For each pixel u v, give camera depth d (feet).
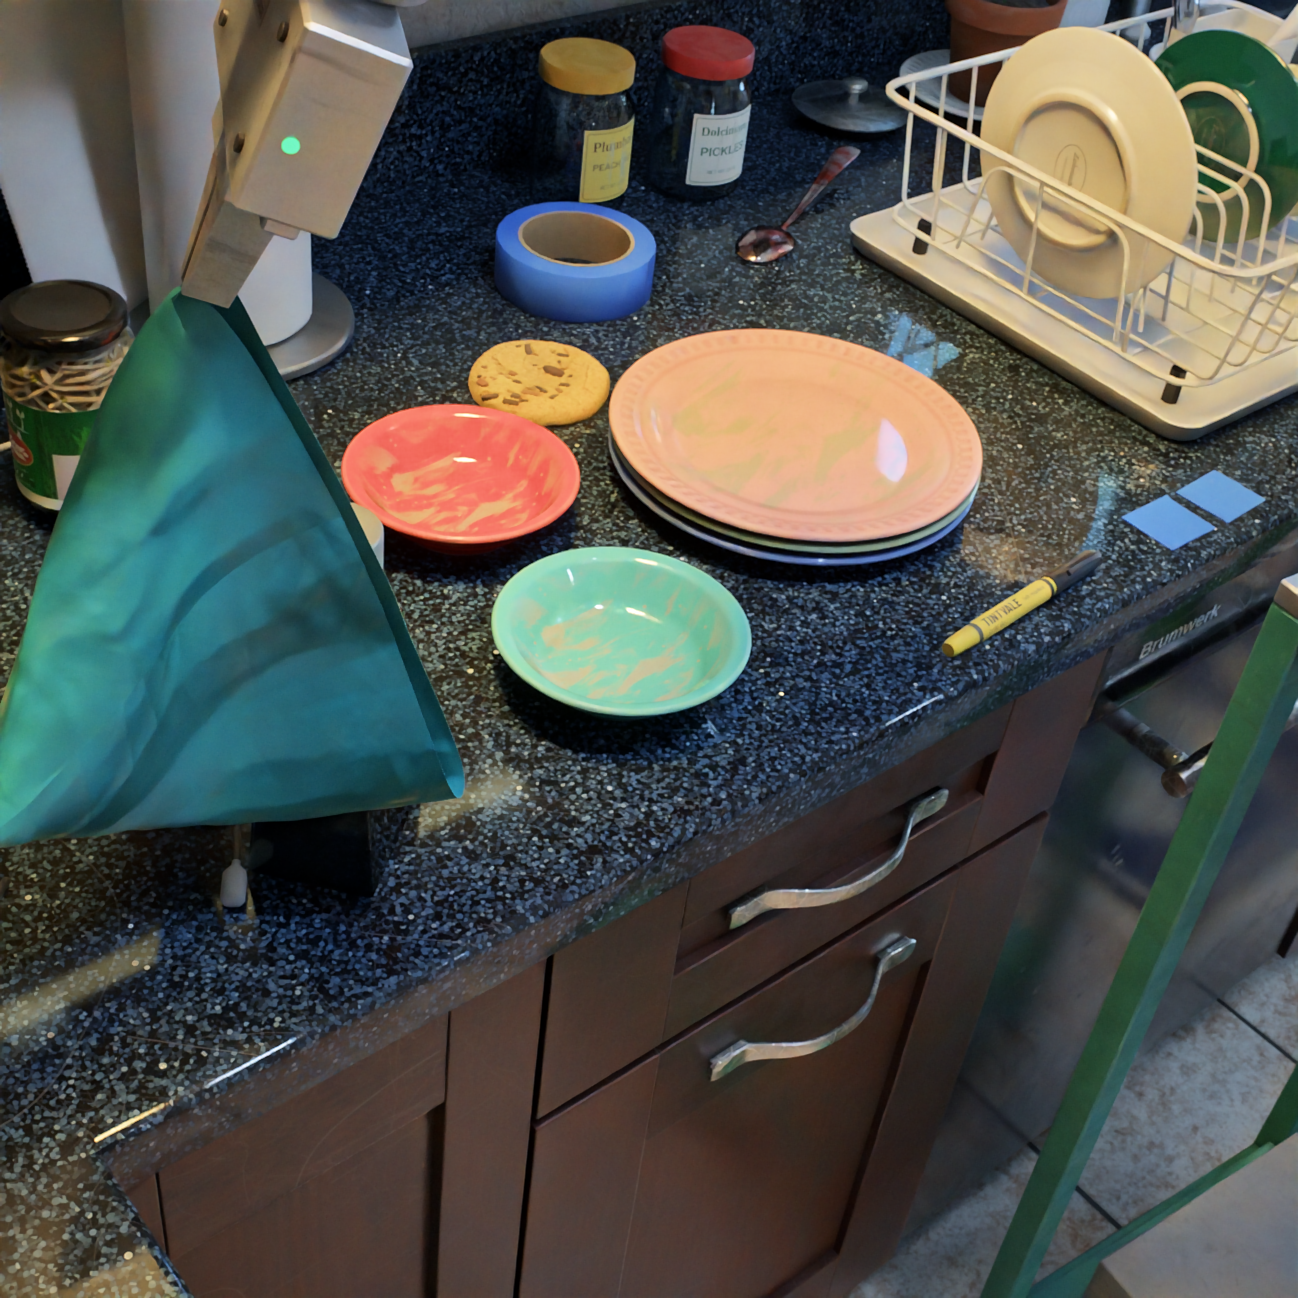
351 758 2.398
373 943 2.610
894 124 4.929
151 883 2.654
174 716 2.247
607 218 4.181
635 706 2.893
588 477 3.573
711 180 4.492
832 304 4.221
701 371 3.727
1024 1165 6.014
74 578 2.050
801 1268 4.878
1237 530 3.668
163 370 2.034
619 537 3.431
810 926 3.580
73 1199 2.247
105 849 2.695
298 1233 3.005
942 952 4.137
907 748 3.182
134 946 2.561
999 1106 5.208
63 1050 2.415
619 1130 3.537
